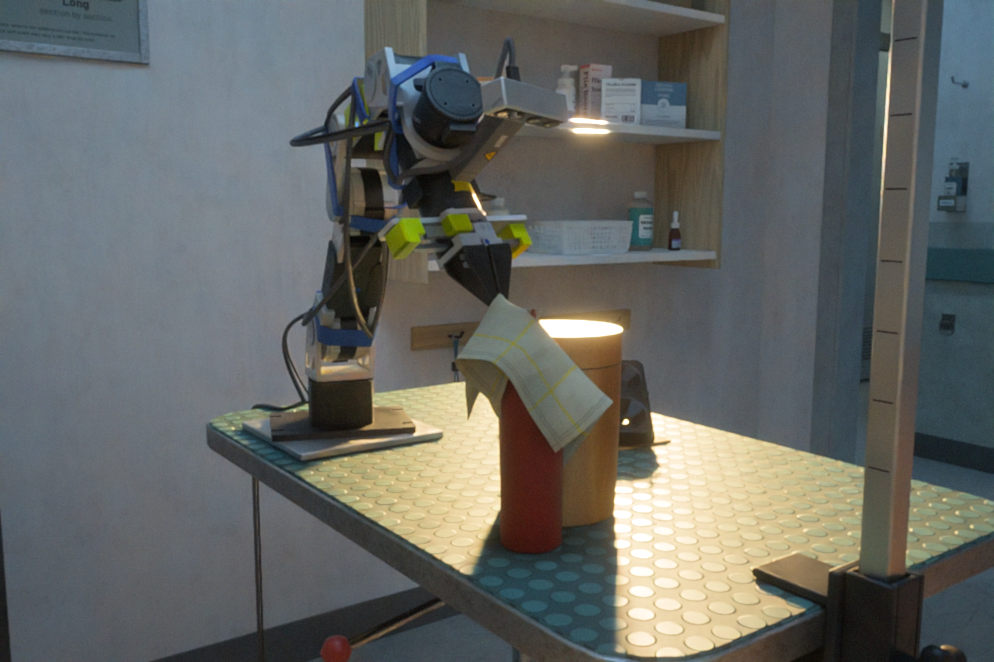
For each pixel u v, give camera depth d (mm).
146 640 1968
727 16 2457
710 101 2520
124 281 1858
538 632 651
